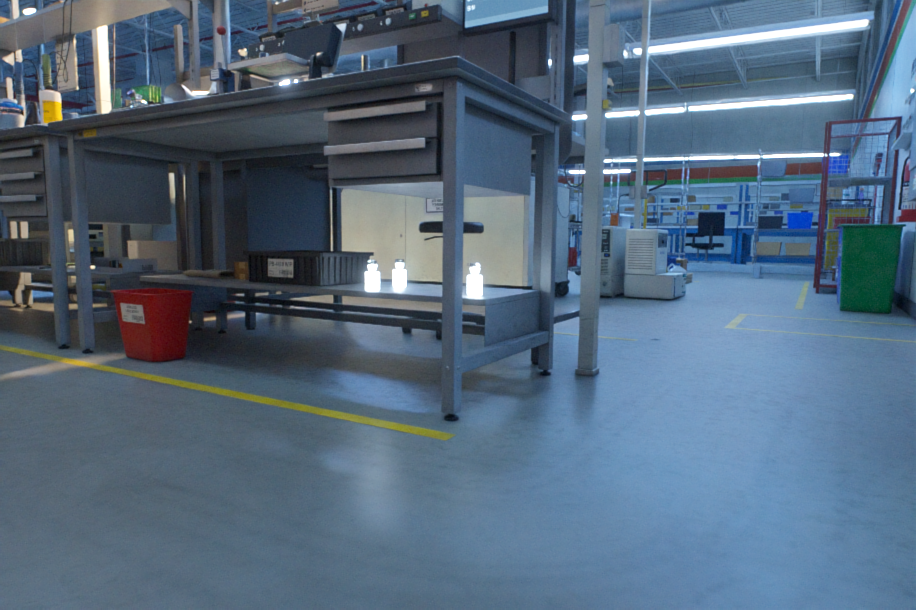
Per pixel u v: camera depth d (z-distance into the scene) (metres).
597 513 1.060
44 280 4.324
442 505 1.085
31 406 1.679
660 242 5.072
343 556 0.906
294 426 1.529
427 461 1.299
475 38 2.311
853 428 1.569
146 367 2.196
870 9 12.069
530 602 0.797
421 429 1.515
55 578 0.839
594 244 2.101
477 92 1.578
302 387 1.930
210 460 1.289
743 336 3.102
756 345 2.832
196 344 2.678
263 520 1.019
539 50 2.180
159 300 2.241
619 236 5.225
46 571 0.856
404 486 1.166
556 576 0.859
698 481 1.208
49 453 1.319
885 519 1.051
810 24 6.387
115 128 2.199
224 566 0.875
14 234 3.950
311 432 1.483
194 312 3.071
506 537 0.970
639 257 5.057
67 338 2.539
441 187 1.736
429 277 4.897
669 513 1.064
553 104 2.075
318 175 2.814
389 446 1.390
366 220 5.164
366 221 5.165
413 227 4.931
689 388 1.979
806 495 1.147
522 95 1.734
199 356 2.410
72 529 0.979
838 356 2.579
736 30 6.754
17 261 3.324
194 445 1.381
